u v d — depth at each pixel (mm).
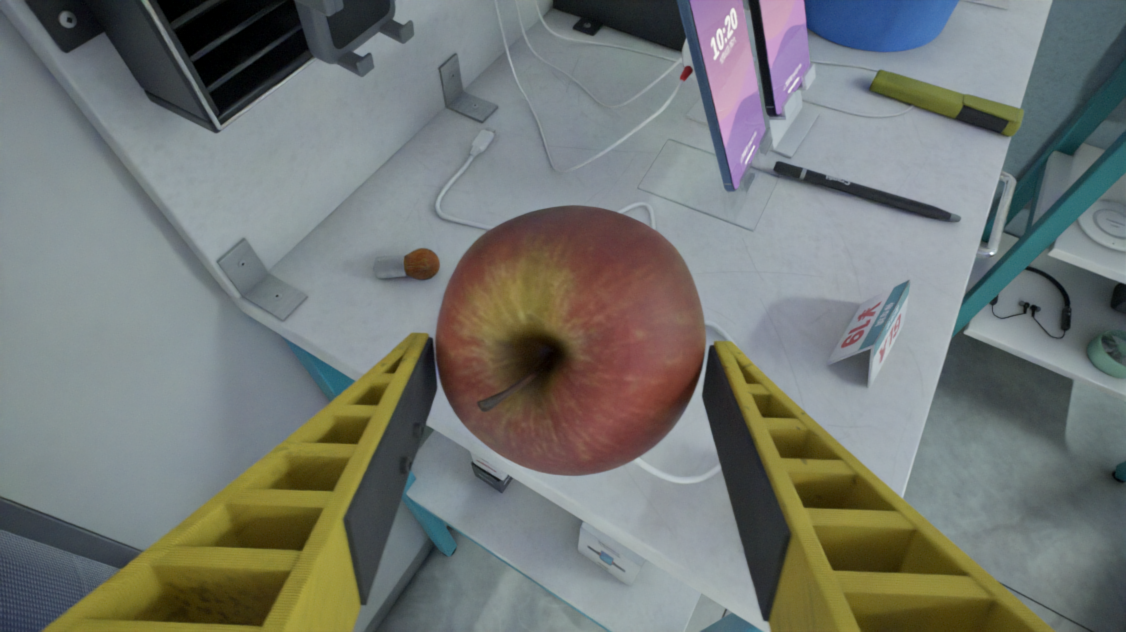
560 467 124
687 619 719
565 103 538
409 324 414
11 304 318
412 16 451
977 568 78
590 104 537
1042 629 70
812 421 107
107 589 74
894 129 517
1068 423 1274
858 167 492
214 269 398
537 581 752
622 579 731
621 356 113
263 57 320
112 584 75
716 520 342
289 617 71
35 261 319
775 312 417
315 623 78
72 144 310
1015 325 1113
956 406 1297
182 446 470
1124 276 892
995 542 1146
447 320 126
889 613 77
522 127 521
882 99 538
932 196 475
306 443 100
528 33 596
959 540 1148
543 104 538
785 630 86
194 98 281
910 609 76
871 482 93
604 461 122
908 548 86
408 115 497
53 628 69
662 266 120
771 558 89
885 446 365
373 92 450
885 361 396
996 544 1144
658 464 360
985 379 1331
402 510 929
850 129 517
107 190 335
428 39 477
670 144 509
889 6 539
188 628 70
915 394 383
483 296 119
